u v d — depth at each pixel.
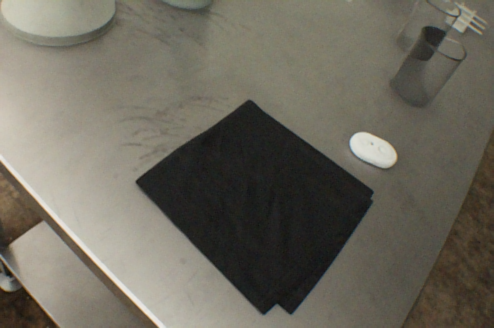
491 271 1.493
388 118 0.552
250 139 0.481
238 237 0.402
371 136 0.507
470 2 0.874
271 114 0.519
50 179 0.416
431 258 0.422
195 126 0.488
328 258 0.403
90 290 1.005
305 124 0.518
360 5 0.740
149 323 0.359
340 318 0.368
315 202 0.441
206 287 0.371
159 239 0.394
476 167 0.522
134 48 0.559
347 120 0.535
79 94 0.492
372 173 0.485
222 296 0.368
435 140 0.541
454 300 1.394
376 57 0.640
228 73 0.555
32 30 0.527
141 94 0.507
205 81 0.539
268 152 0.473
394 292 0.392
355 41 0.658
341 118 0.536
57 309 0.964
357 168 0.486
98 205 0.406
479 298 1.410
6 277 1.205
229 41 0.600
